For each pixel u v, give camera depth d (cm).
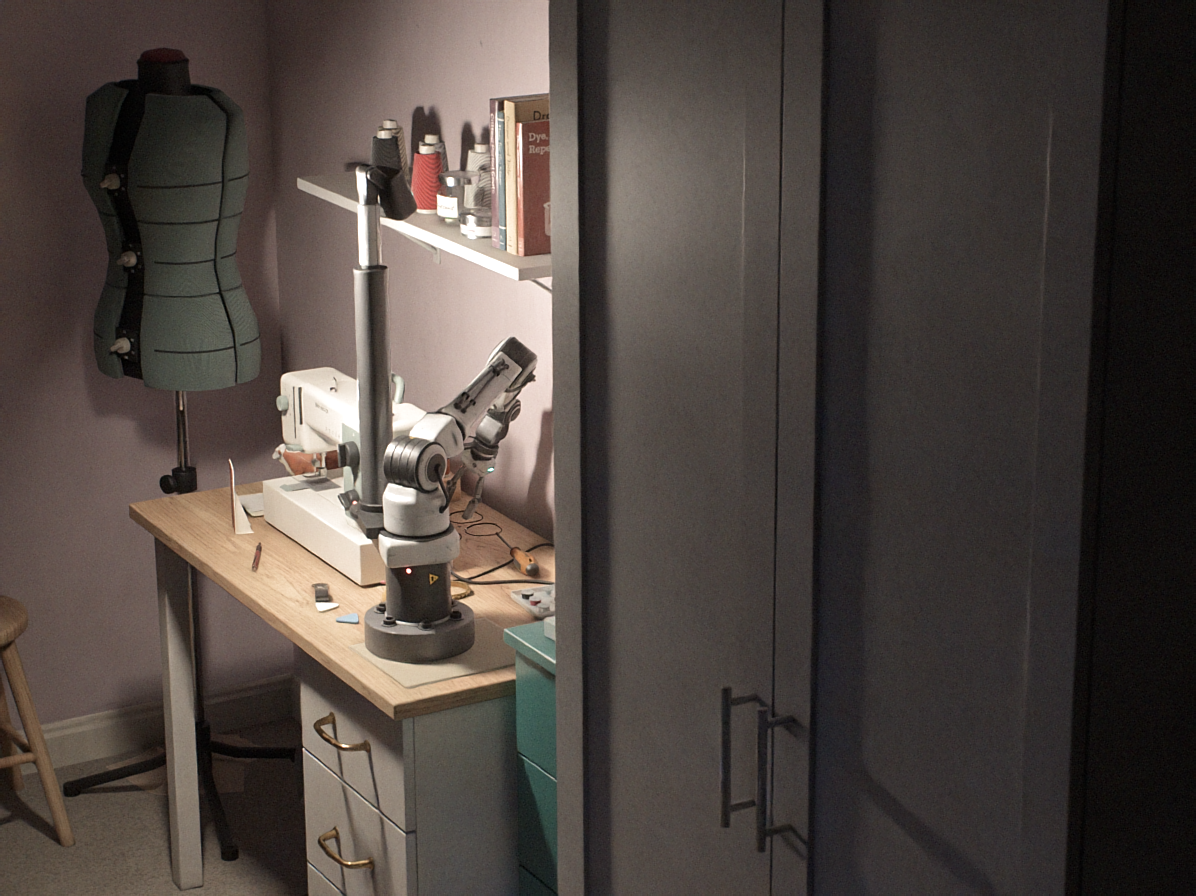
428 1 476.3
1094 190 236.1
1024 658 256.6
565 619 337.0
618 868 336.5
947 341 259.6
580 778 340.1
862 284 270.6
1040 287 245.9
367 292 406.2
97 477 547.7
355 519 418.4
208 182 490.8
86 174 498.7
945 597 266.3
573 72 314.0
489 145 464.3
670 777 321.2
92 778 542.7
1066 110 237.8
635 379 313.9
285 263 551.7
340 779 422.1
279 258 554.1
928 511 266.6
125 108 497.8
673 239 301.5
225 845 515.9
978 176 251.4
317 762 429.2
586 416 325.8
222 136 488.9
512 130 418.0
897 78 260.2
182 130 486.6
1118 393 242.7
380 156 465.0
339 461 438.3
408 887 405.3
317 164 529.8
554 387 330.1
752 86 281.2
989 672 261.9
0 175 521.6
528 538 464.4
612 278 315.0
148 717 565.7
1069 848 254.4
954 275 257.0
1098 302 239.0
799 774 293.9
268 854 517.9
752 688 299.8
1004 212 248.9
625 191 309.2
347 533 443.3
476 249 427.2
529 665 391.6
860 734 283.6
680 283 301.6
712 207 293.2
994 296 252.1
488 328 475.4
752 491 293.4
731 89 286.3
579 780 340.4
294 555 456.6
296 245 545.2
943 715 269.8
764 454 290.1
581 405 325.1
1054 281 242.8
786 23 273.9
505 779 409.1
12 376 533.2
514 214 421.8
